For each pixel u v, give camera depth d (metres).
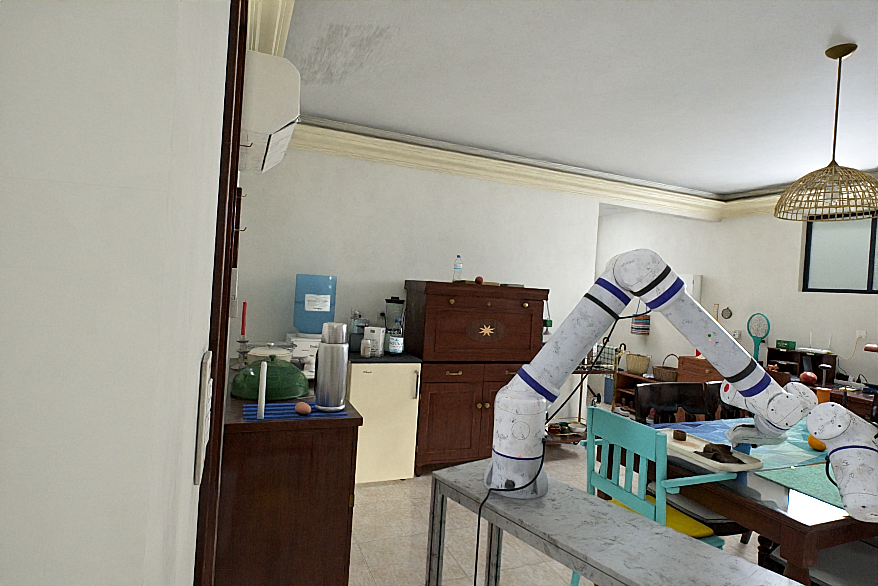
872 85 2.385
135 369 0.185
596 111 2.955
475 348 3.508
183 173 0.232
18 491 0.172
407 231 3.760
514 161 4.073
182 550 0.377
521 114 3.088
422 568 2.314
